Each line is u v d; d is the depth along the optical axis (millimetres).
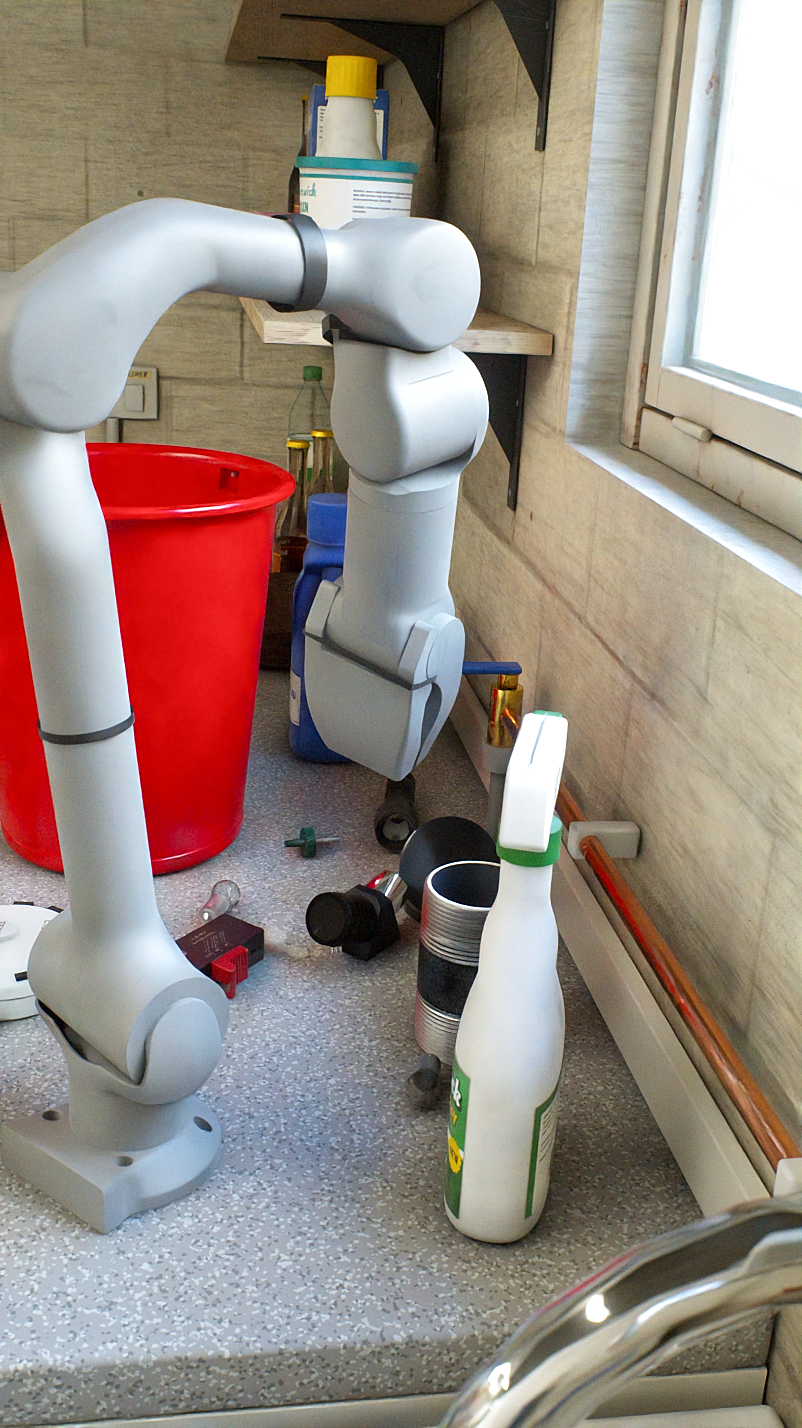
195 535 1025
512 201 1301
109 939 730
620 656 979
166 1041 721
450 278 740
